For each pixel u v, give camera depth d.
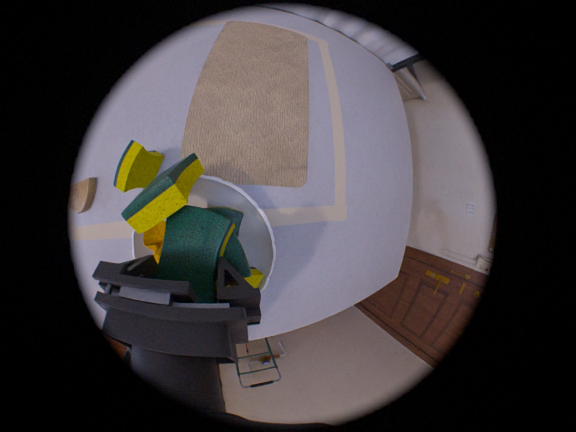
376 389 0.476
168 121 0.183
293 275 0.331
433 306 0.649
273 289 0.320
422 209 0.848
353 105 0.310
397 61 0.289
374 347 0.950
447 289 0.566
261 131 0.246
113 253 0.173
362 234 0.391
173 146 0.199
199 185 0.190
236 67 0.195
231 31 0.152
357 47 0.277
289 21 0.182
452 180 0.555
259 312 0.102
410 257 0.969
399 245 0.507
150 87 0.141
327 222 0.337
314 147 0.293
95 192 0.137
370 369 0.712
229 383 0.686
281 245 0.306
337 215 0.343
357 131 0.327
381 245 0.444
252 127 0.239
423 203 0.834
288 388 0.682
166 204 0.087
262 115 0.240
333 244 0.356
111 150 0.140
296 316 0.364
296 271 0.332
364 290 0.463
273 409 0.468
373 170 0.368
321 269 0.358
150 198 0.078
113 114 0.117
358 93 0.310
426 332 0.627
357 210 0.367
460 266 0.488
